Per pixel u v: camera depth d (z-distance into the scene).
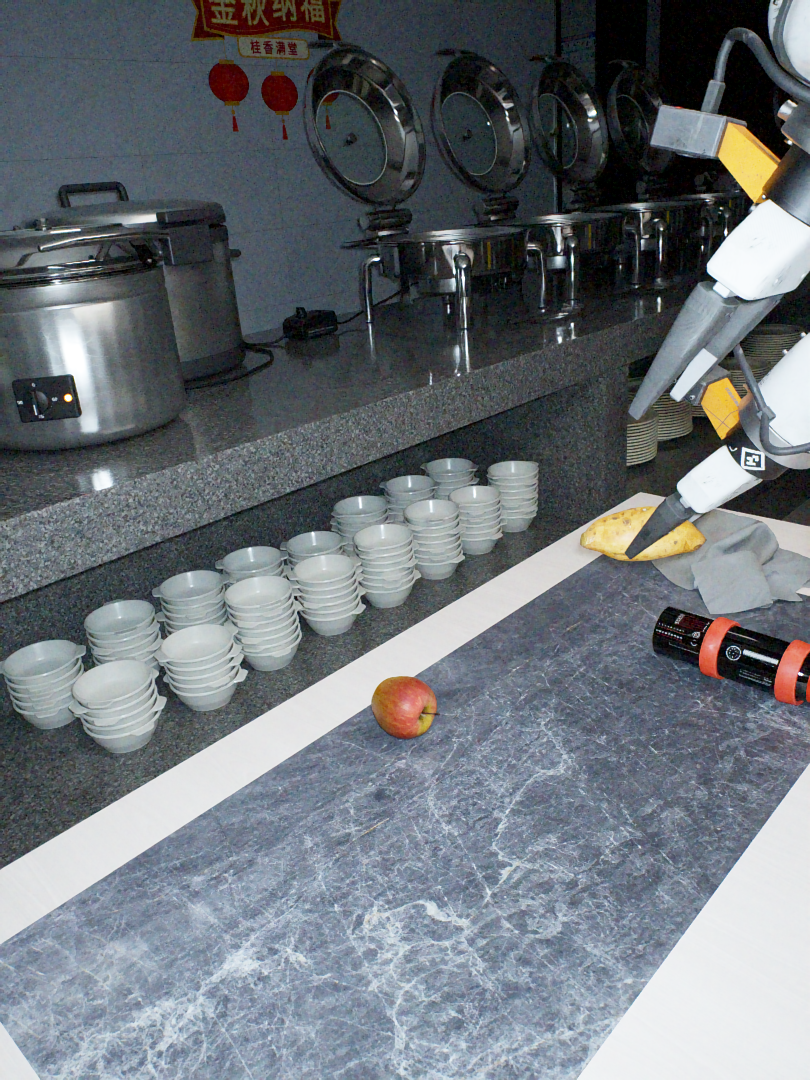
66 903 0.680
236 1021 0.571
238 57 3.206
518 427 2.287
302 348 2.071
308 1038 0.556
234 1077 0.535
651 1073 0.518
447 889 0.664
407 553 1.844
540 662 0.958
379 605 1.884
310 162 3.544
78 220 1.612
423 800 0.761
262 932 0.639
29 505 1.128
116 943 0.639
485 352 1.853
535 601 1.094
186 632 1.606
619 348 2.066
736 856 0.672
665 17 6.621
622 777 0.769
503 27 4.199
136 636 1.597
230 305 1.835
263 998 0.586
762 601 1.025
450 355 1.851
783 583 1.078
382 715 0.825
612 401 2.096
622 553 0.809
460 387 1.668
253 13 3.211
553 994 0.572
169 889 0.685
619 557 0.814
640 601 1.073
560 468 2.233
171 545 1.792
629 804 0.736
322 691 0.938
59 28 2.733
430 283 2.285
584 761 0.793
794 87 0.442
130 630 1.578
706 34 6.455
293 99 3.419
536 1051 0.536
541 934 0.618
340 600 1.747
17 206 2.756
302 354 1.997
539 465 2.279
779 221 0.473
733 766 0.771
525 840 0.706
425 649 1.005
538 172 4.636
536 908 0.640
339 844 0.718
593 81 5.371
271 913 0.655
